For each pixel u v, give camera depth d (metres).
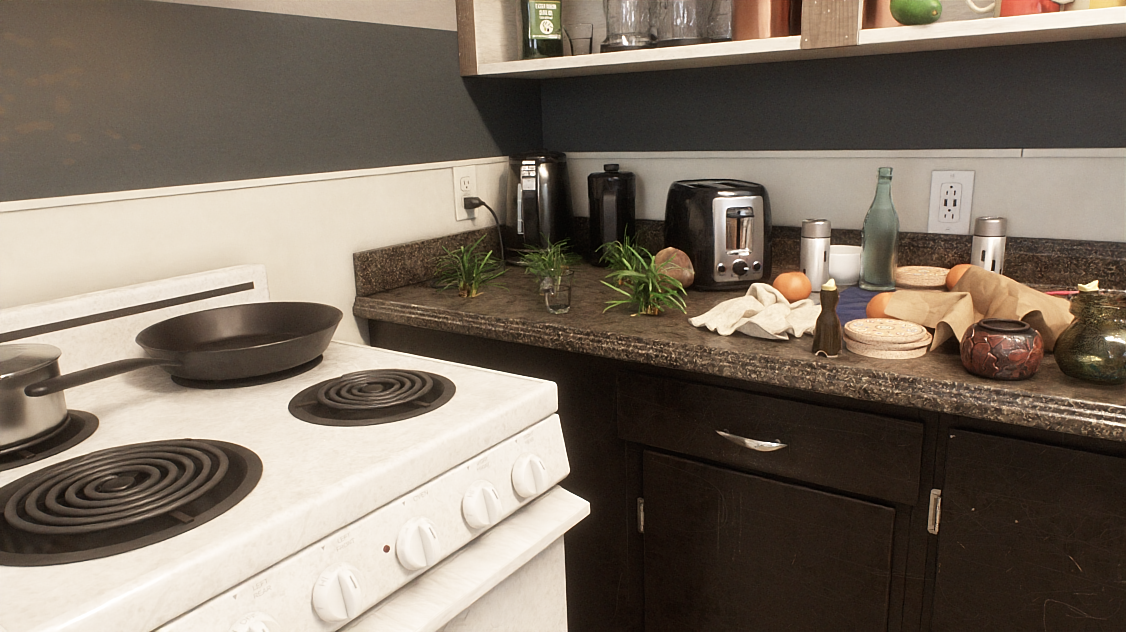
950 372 0.961
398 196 1.575
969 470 0.953
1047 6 1.121
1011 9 1.138
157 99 1.165
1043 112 1.342
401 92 1.550
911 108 1.457
